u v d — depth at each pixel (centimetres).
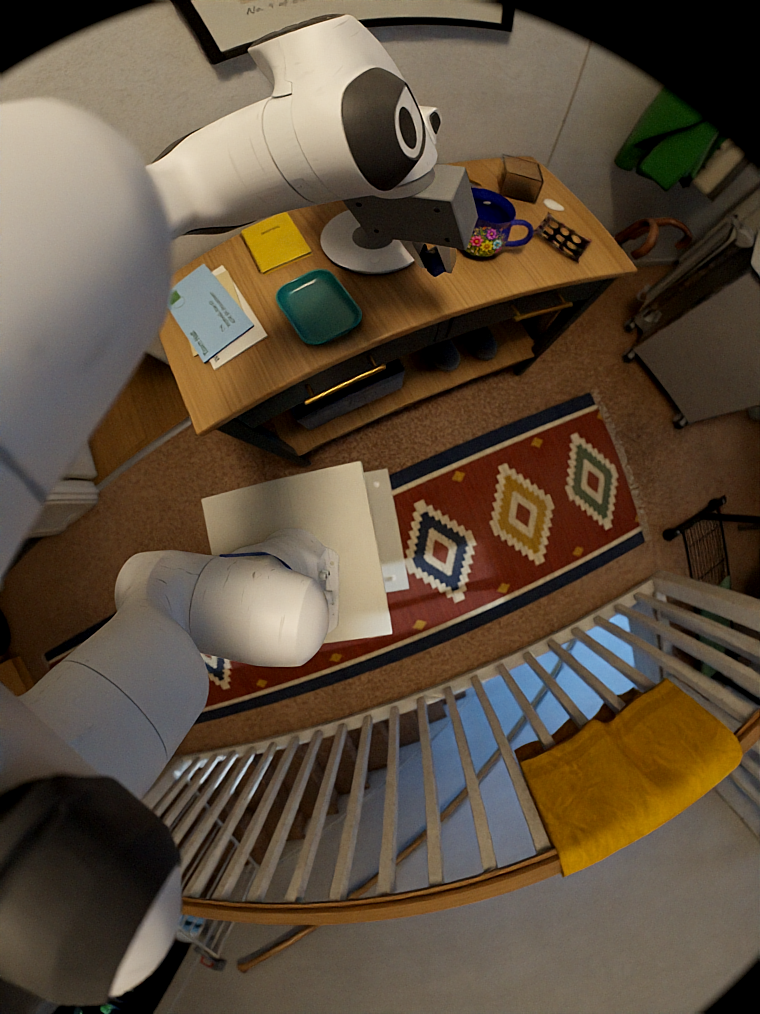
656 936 34.4
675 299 70.6
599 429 111.7
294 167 11.6
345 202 24.3
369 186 12.9
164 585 32.7
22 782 6.4
